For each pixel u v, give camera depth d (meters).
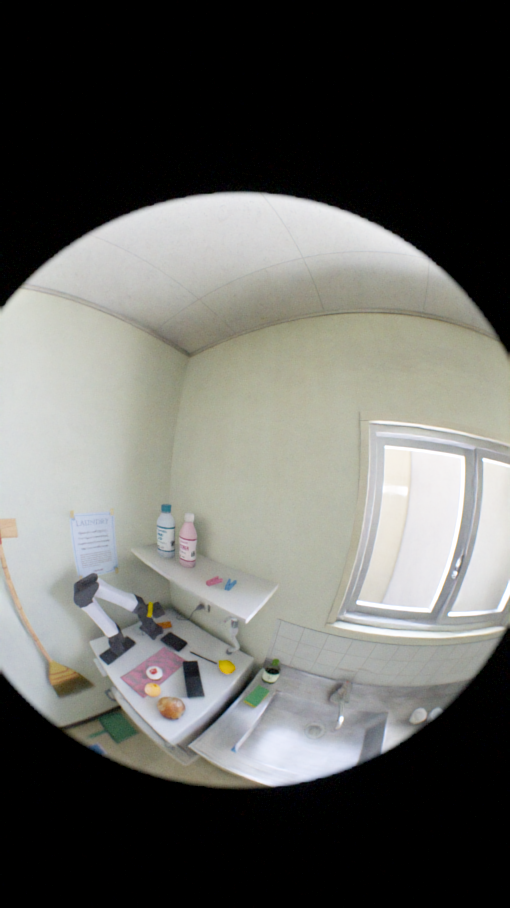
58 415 0.419
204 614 0.820
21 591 0.278
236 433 0.711
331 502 0.521
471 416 0.226
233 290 0.427
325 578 0.519
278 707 0.436
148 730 0.218
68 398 0.435
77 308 0.290
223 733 0.240
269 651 0.607
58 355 0.333
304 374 0.553
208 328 0.671
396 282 0.171
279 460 0.615
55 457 0.441
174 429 0.919
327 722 0.290
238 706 0.380
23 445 0.319
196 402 0.844
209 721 0.334
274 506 0.625
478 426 0.212
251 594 0.528
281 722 0.343
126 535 0.740
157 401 0.797
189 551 0.661
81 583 0.440
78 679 0.318
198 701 0.348
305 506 0.566
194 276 0.343
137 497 0.782
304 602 0.552
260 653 0.636
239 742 0.208
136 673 0.405
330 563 0.514
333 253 0.173
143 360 0.669
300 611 0.557
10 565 0.262
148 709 0.256
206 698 0.368
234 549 0.715
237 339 0.712
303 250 0.196
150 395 0.756
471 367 0.173
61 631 0.384
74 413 0.474
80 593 0.393
